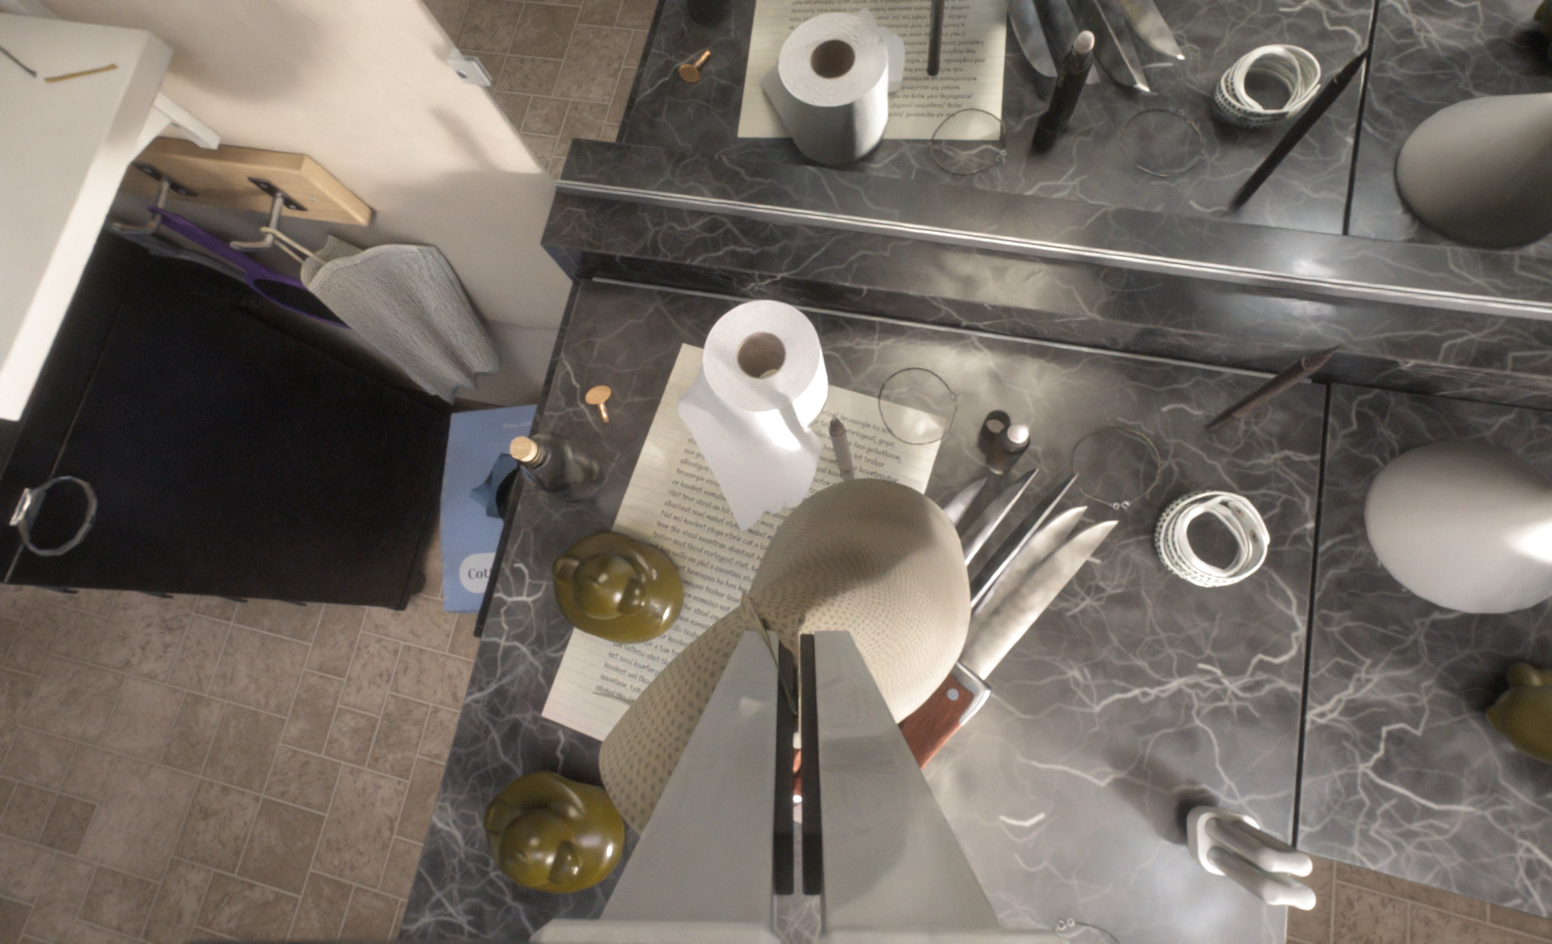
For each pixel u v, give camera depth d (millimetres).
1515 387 482
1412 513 478
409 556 1497
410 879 1477
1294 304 496
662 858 74
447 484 1167
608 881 525
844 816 78
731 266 564
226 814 1563
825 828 77
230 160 662
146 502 961
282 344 1116
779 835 80
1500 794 459
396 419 1389
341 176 679
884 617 144
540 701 560
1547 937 1197
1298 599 498
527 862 455
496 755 556
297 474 1187
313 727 1576
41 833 1615
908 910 69
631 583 494
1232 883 469
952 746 511
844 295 565
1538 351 468
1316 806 471
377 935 1463
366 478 1340
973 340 571
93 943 1546
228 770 1584
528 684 564
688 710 115
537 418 641
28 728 1675
